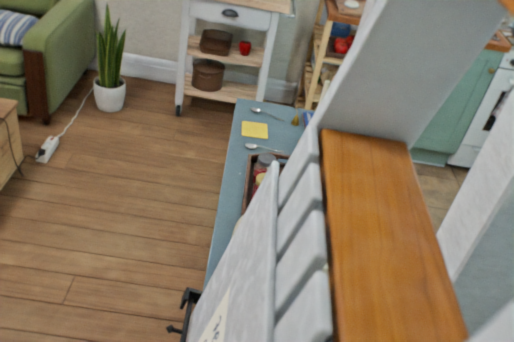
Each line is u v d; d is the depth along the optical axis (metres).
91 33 3.442
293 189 0.607
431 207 3.091
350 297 0.419
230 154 1.707
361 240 0.476
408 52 0.566
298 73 3.696
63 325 2.058
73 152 2.945
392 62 0.574
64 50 2.990
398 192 0.546
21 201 2.567
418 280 0.447
